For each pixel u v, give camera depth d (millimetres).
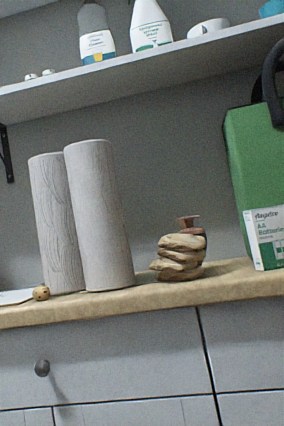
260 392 745
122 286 846
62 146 1270
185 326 781
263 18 999
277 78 1147
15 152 1303
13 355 852
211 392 762
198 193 1168
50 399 827
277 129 898
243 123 917
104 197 866
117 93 1190
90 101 1219
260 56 1095
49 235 924
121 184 1219
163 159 1198
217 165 1163
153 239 1185
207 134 1176
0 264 1284
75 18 1295
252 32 943
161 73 1095
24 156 1296
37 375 811
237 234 1136
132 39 1106
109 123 1243
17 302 892
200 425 762
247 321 758
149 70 1060
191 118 1190
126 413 792
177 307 765
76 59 1283
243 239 1132
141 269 1186
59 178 935
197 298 758
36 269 1256
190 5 1218
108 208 864
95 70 1006
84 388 814
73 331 828
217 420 756
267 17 985
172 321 787
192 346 776
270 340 747
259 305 756
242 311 761
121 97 1230
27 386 840
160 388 782
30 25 1328
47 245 926
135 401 791
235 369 756
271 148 895
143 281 897
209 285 757
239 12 1185
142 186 1205
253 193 896
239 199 972
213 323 771
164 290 774
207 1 1208
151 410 783
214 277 807
